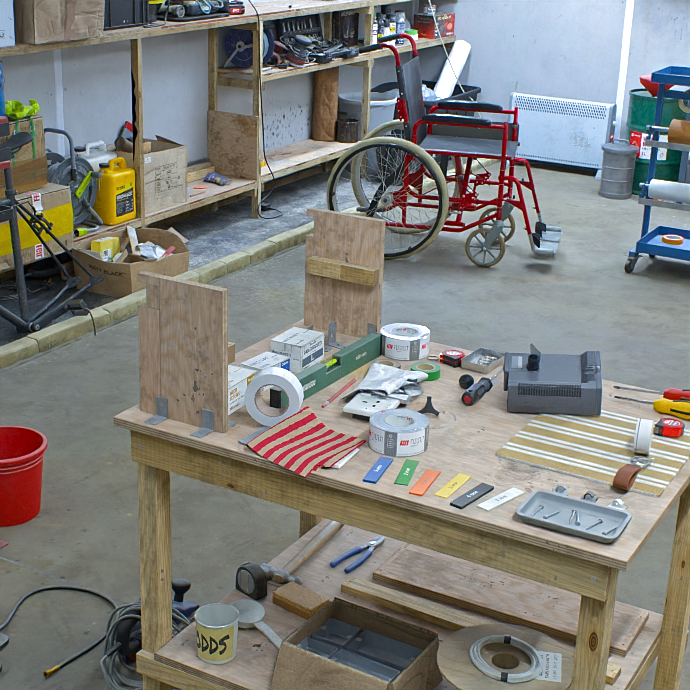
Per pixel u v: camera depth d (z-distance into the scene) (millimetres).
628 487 2178
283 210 7059
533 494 2121
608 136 8119
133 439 2414
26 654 3049
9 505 3604
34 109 5205
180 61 6536
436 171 6091
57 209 5330
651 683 3025
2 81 5062
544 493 2131
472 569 2870
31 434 3736
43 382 4657
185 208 6272
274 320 5392
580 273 6199
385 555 2952
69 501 3792
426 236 6184
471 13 8514
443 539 2127
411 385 2553
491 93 8606
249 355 2737
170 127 6573
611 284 6045
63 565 3443
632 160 7627
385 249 6302
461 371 2690
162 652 2555
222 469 2325
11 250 5154
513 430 2410
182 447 2358
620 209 7455
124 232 5851
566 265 6320
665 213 7400
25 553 3496
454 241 6669
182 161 6211
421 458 2280
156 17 5993
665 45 7947
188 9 6079
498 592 2781
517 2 8337
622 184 7655
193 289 2289
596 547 1995
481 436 2379
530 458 2284
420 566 2875
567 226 7042
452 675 2259
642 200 6107
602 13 8083
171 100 6535
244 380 2461
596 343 5259
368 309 2834
